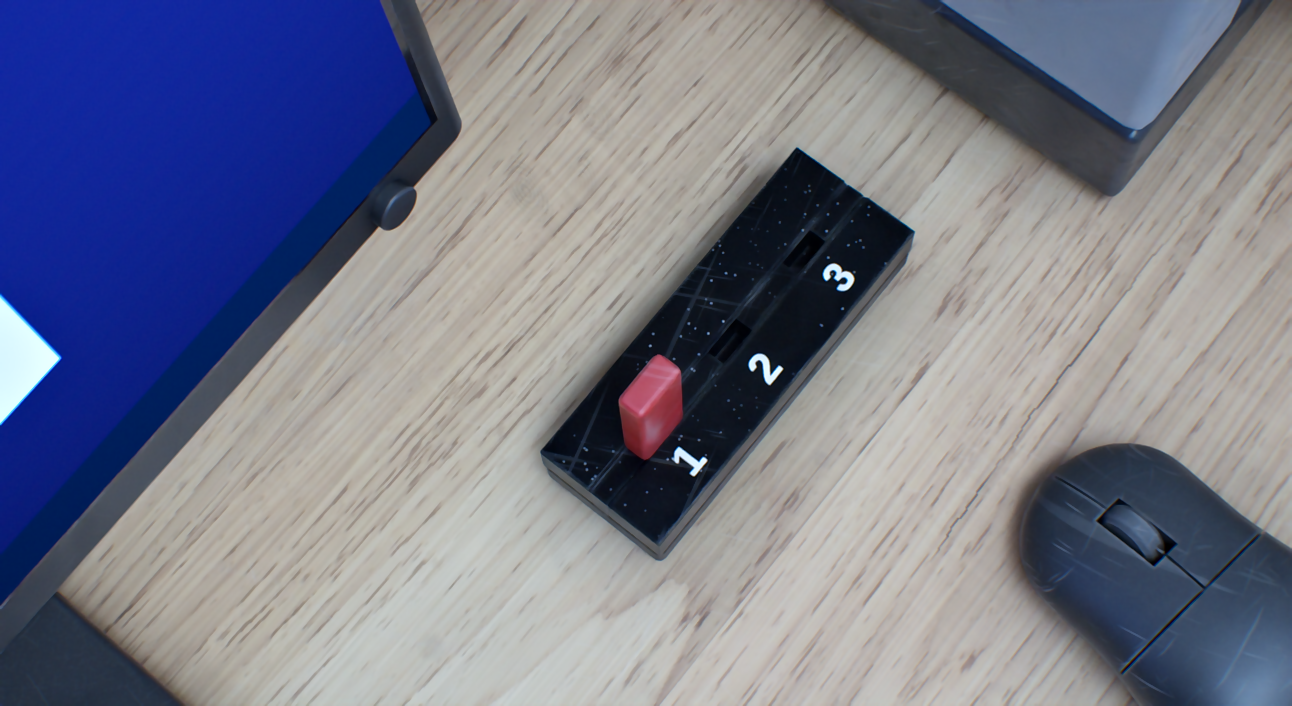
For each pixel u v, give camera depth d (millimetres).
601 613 632
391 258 673
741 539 637
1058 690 618
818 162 649
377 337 664
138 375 491
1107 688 618
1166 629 588
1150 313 654
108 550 646
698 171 677
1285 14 685
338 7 467
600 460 622
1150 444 641
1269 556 592
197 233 475
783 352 630
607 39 694
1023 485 639
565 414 653
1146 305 655
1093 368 650
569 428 625
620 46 693
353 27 477
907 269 663
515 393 656
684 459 620
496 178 680
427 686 628
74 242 438
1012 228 666
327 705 627
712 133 681
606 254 669
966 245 665
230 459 653
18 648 621
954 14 636
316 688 629
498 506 644
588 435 624
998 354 653
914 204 670
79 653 619
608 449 623
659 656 627
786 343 631
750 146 679
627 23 696
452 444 652
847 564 633
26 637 622
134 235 455
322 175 505
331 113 492
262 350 535
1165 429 642
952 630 625
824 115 681
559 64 692
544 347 660
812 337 631
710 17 695
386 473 650
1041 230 665
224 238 486
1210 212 664
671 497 617
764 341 631
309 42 466
